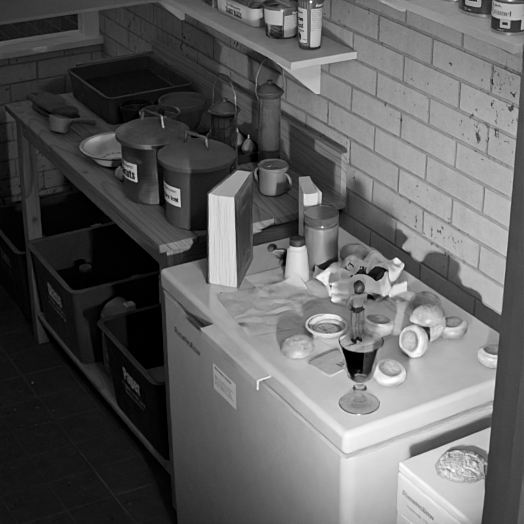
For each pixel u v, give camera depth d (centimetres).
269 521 283.6
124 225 339.2
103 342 388.6
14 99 461.9
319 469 257.8
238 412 285.6
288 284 302.2
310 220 303.9
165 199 323.7
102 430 383.8
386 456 253.9
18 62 458.2
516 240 141.2
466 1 262.5
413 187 319.8
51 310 410.5
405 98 315.8
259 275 306.5
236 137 348.1
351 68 333.7
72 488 354.3
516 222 140.7
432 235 316.6
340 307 293.6
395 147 323.3
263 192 343.0
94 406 396.1
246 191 301.5
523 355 141.8
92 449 373.7
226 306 290.9
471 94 293.6
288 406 264.9
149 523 342.2
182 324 302.8
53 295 403.0
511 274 143.0
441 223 312.5
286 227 338.1
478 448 242.6
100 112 392.3
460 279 310.1
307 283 303.9
